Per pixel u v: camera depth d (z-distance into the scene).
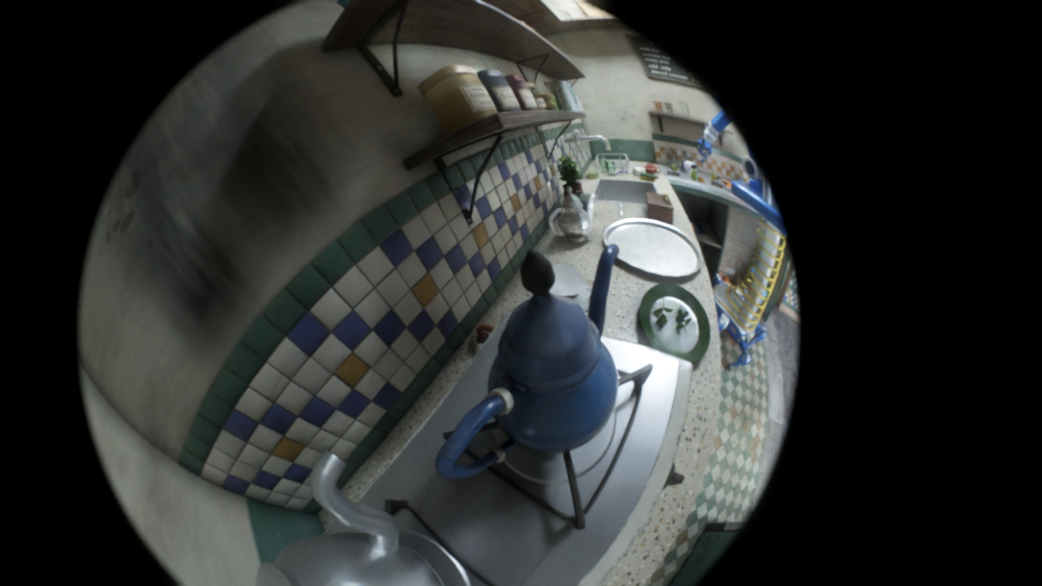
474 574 0.139
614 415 0.191
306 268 0.253
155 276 0.099
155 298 0.105
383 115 0.236
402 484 0.262
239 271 0.194
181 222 0.110
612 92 0.469
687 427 0.156
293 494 0.300
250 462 0.235
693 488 0.092
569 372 0.103
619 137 0.761
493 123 0.163
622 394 0.201
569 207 0.487
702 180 0.334
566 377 0.104
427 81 0.172
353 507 0.122
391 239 0.326
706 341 0.183
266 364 0.243
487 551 0.157
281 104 0.129
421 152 0.256
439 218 0.374
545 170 0.592
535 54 0.251
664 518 0.099
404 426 0.433
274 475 0.270
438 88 0.180
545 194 0.620
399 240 0.336
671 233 0.360
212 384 0.187
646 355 0.206
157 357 0.117
